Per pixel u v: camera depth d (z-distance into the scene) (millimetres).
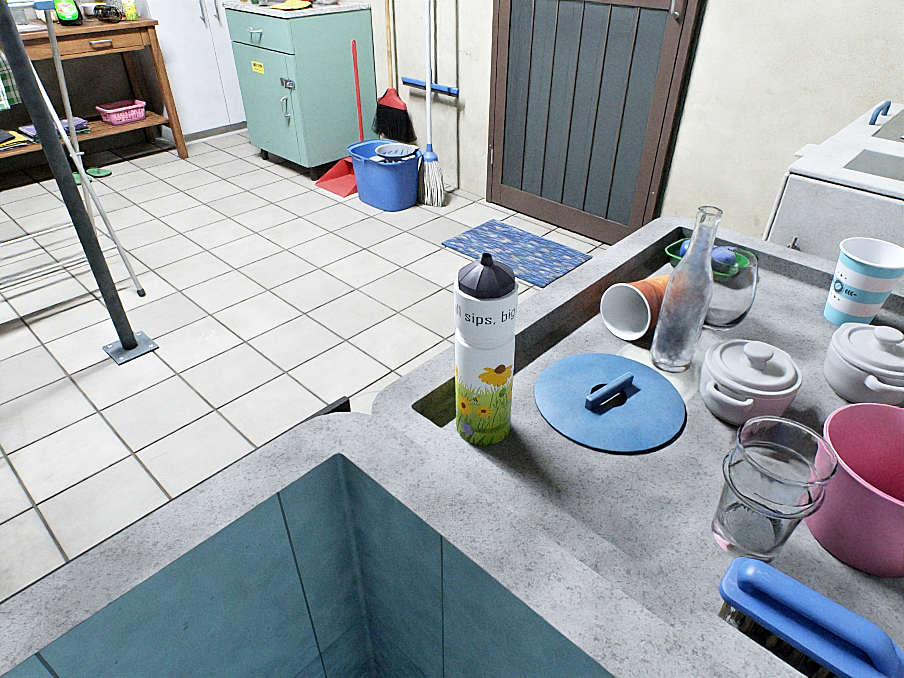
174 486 1556
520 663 502
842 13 1796
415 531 535
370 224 2878
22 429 1723
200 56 3637
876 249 839
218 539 506
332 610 690
